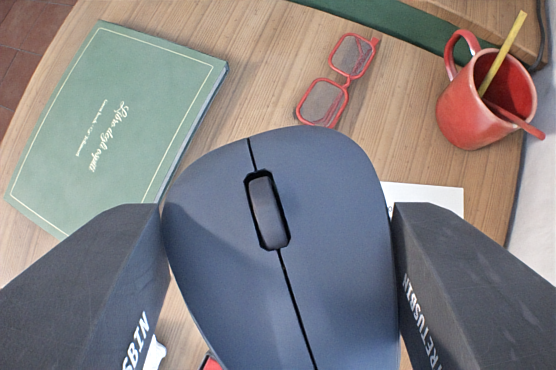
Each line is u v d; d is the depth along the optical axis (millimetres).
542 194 336
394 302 81
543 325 52
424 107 391
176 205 98
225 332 81
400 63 400
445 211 92
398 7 408
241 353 79
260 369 77
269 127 382
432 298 69
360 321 78
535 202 346
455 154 382
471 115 314
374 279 81
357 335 77
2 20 1250
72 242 77
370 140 382
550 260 285
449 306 60
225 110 384
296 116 385
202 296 84
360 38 389
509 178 378
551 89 361
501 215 370
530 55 361
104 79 366
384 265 83
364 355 77
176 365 334
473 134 334
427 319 70
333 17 409
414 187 372
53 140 352
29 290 61
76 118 357
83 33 402
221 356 81
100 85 364
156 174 348
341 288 80
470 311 58
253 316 79
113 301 63
